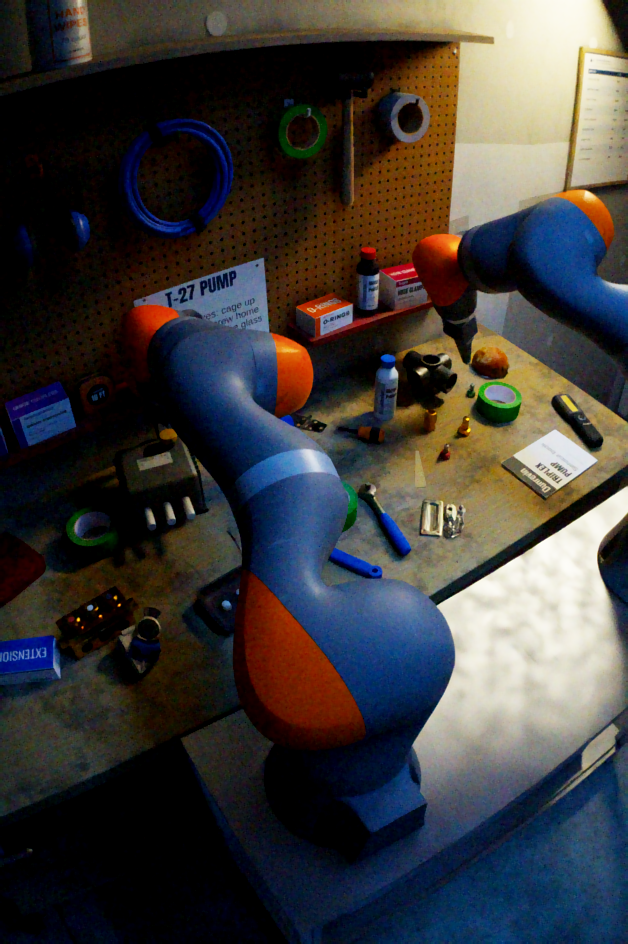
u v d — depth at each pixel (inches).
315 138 47.33
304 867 32.93
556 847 62.65
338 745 25.33
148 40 38.03
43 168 37.42
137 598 48.11
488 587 47.64
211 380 32.11
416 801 30.39
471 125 58.00
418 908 58.96
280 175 49.96
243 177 48.32
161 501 51.43
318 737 24.43
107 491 56.59
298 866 32.98
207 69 40.97
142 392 51.00
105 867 56.49
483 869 61.77
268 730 24.91
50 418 47.61
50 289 45.06
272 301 57.33
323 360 66.36
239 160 47.19
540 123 62.55
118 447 58.38
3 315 44.00
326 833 34.06
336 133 50.11
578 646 43.26
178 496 51.74
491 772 36.84
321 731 24.25
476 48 52.27
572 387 66.89
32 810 36.19
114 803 61.11
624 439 60.47
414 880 56.69
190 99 41.86
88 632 43.21
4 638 45.12
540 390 66.44
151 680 42.94
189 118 42.81
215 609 46.85
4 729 39.54
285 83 44.85
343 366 68.45
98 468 58.42
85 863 56.64
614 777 68.32
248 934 57.30
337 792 30.53
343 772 29.84
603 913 55.38
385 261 61.72
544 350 88.78
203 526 53.41
